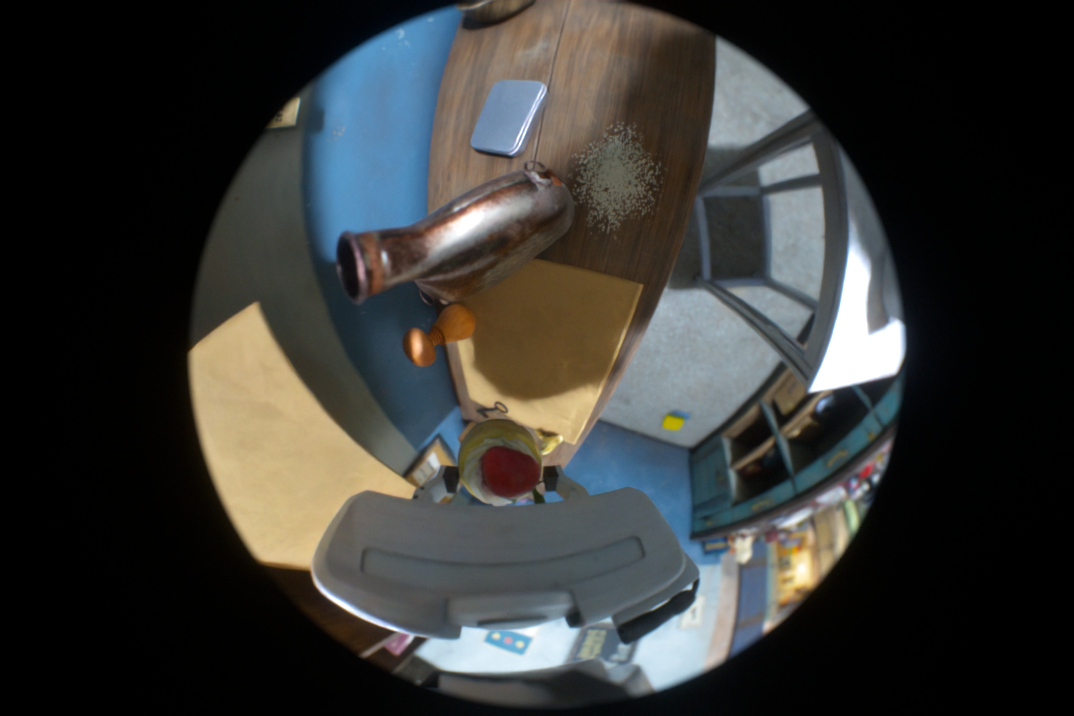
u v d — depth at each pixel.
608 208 0.163
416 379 0.360
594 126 0.114
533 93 0.090
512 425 0.166
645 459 1.309
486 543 0.064
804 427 0.427
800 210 0.292
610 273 0.201
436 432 0.478
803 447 0.463
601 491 1.090
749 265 0.606
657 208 0.144
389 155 0.127
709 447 1.121
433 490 0.100
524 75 0.084
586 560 0.060
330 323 0.160
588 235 0.187
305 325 0.125
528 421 0.430
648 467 1.250
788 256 0.454
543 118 0.120
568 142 0.133
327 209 0.099
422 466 0.424
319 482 0.057
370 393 0.252
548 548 0.065
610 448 1.377
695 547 0.689
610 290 0.212
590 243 0.191
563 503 0.098
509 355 0.333
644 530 0.073
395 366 0.297
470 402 0.497
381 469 0.115
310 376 0.141
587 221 0.179
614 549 0.065
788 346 0.207
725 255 0.650
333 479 0.068
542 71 0.077
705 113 0.060
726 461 0.888
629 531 0.074
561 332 0.269
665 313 0.949
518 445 0.139
